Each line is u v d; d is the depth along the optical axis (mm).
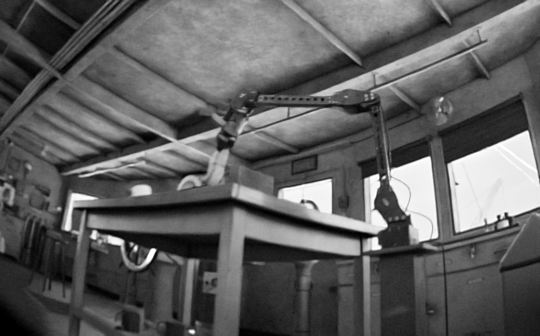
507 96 2979
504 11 2454
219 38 2926
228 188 874
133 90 3586
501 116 2903
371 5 2641
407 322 744
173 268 3073
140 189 1387
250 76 3293
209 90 3493
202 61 3155
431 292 2006
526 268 1222
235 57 3098
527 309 1082
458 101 3345
